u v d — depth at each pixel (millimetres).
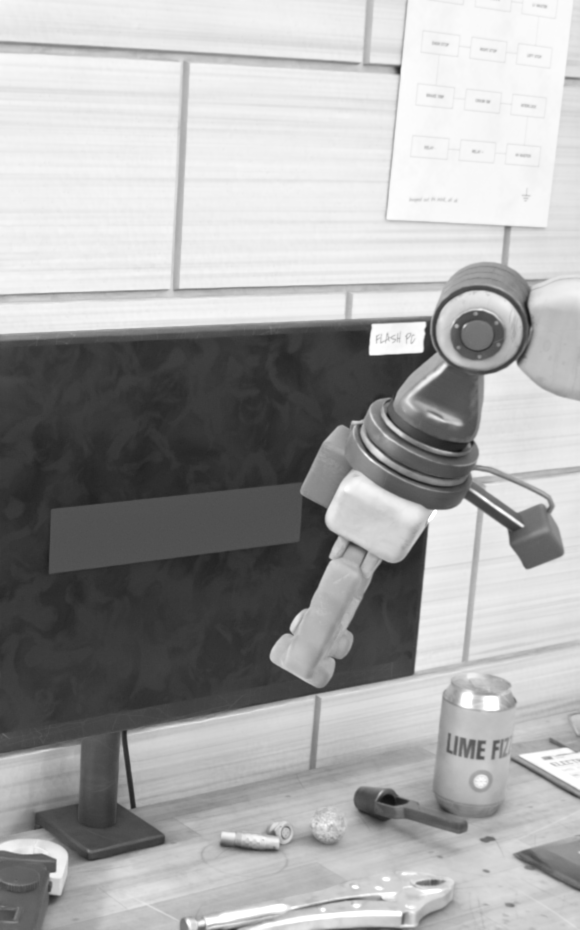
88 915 1281
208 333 1243
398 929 1268
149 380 1226
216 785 1580
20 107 1303
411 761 1611
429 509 856
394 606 1410
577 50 1587
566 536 1745
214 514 1286
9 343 1160
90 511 1227
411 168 1515
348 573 869
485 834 1445
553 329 800
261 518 1311
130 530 1249
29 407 1180
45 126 1318
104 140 1348
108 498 1234
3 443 1177
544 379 813
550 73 1574
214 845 1412
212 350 1249
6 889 1254
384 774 1577
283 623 1351
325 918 1255
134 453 1235
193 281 1426
